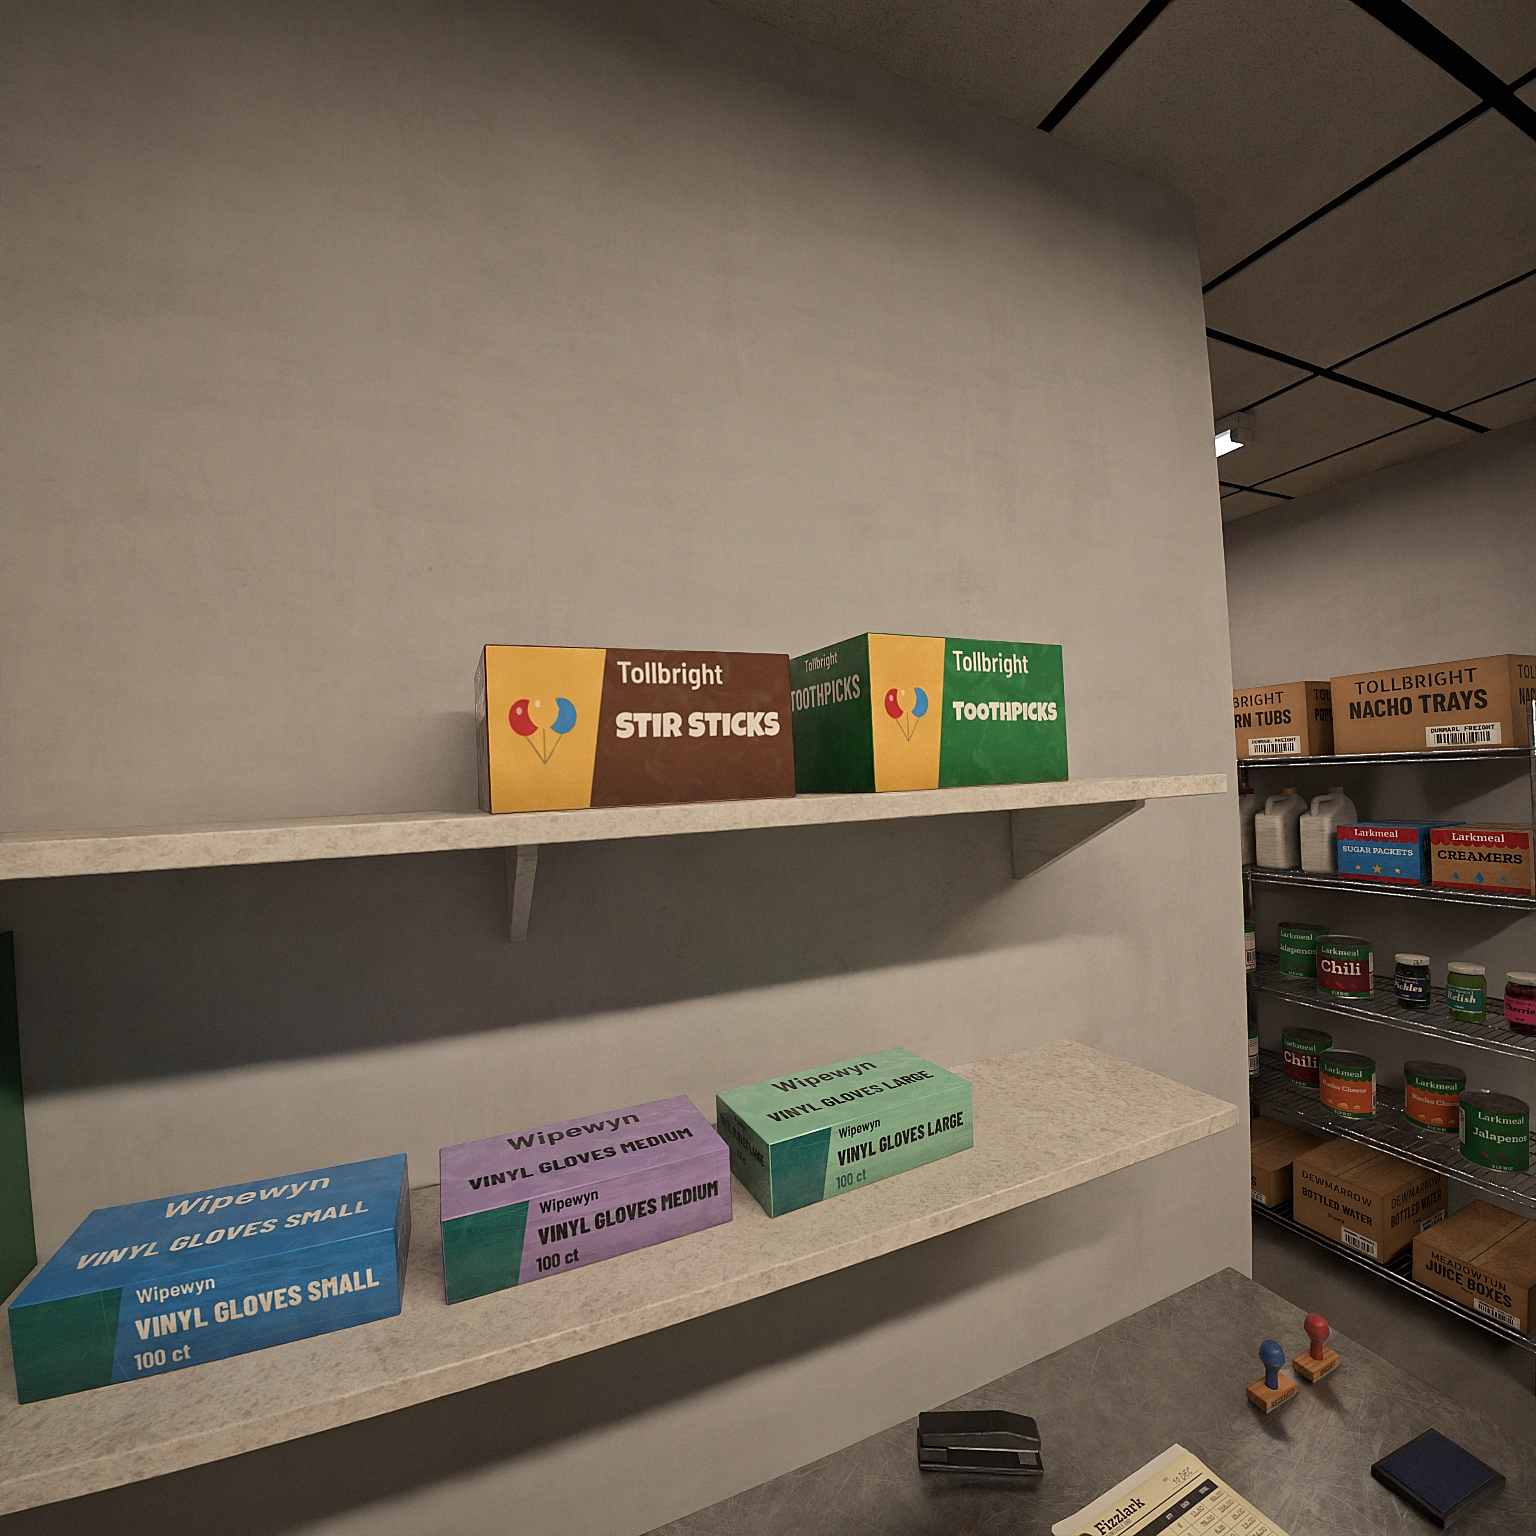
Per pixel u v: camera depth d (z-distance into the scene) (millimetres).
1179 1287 1115
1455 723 1930
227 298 663
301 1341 500
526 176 775
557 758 561
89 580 617
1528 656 1850
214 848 438
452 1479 705
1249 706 2483
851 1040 898
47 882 600
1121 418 1118
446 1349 493
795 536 889
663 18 842
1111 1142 736
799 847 878
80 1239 511
